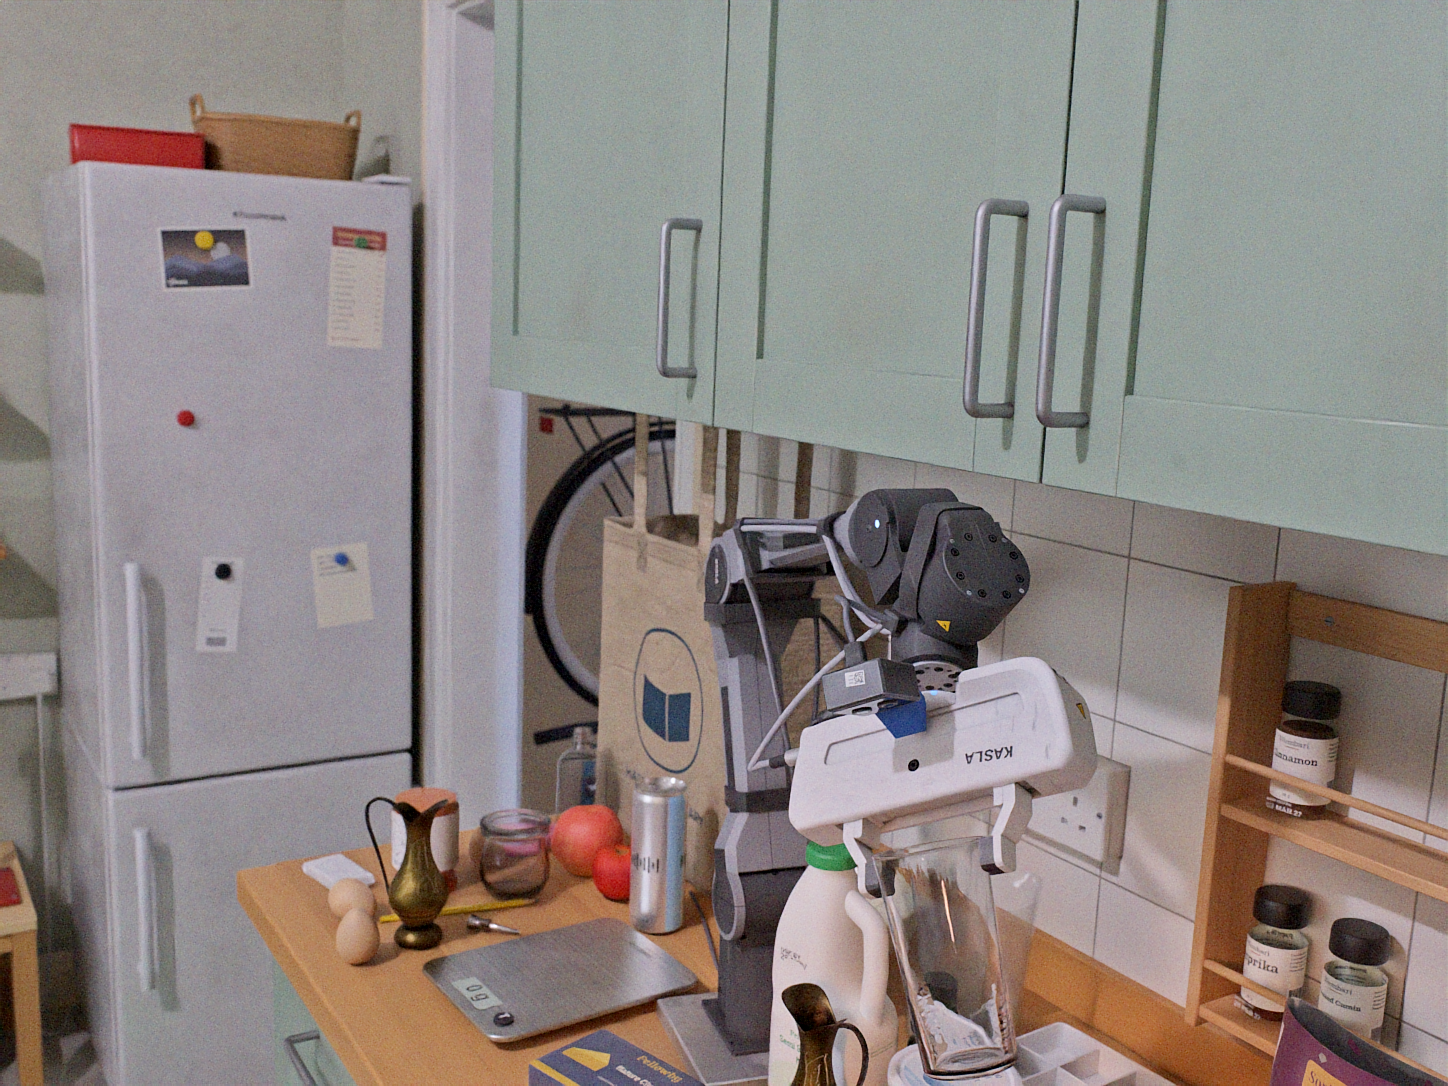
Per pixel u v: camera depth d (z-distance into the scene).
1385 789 1.049
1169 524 1.208
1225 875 1.116
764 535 1.150
